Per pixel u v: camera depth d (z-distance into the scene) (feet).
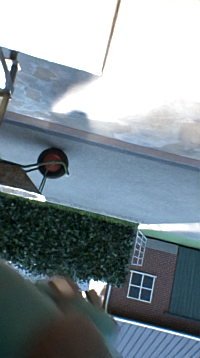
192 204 18.005
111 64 1.533
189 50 1.325
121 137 10.379
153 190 16.809
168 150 10.581
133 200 20.956
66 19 1.313
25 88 8.558
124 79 1.631
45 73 7.554
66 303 0.323
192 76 1.487
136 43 1.352
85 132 10.651
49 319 0.213
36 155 15.217
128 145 10.930
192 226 26.270
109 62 1.521
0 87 6.318
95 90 7.768
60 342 0.200
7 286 0.221
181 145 9.920
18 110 10.177
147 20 1.218
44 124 10.815
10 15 1.375
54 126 10.778
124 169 14.090
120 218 29.639
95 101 8.326
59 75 7.488
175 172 12.828
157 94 7.311
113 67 1.552
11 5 1.317
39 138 12.523
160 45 1.332
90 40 1.401
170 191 16.170
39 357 0.197
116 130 9.900
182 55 1.362
